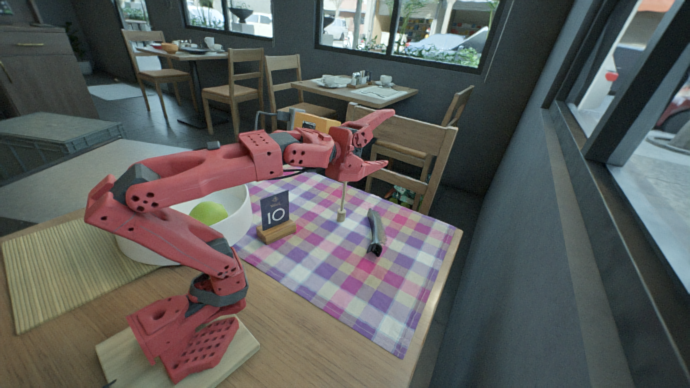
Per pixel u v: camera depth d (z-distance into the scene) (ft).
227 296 1.044
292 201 2.118
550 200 1.590
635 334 0.740
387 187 7.393
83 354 1.081
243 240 1.703
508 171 4.271
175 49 8.071
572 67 3.211
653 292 0.758
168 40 11.654
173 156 0.826
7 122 5.410
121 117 10.009
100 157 4.429
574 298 0.908
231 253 1.002
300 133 1.032
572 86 3.193
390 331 1.279
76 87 8.513
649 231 0.982
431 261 1.698
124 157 4.503
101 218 0.680
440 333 3.912
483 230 4.352
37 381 0.992
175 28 11.094
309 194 2.226
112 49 14.398
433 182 3.177
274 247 1.674
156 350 0.935
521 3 5.413
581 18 3.276
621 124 1.505
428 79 6.908
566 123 2.397
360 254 1.693
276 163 0.869
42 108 8.045
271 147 0.845
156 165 0.805
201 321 1.057
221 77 10.903
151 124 9.696
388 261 1.664
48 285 1.307
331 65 8.154
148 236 0.761
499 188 4.550
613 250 0.988
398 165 8.408
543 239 1.437
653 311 0.713
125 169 4.184
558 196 1.515
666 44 1.304
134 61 9.899
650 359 0.666
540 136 2.760
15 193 3.447
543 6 5.269
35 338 1.114
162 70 10.450
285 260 1.594
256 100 10.425
